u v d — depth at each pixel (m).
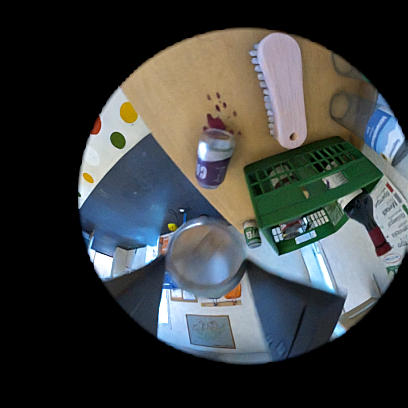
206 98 0.166
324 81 0.156
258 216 0.212
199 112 0.183
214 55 0.111
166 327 1.332
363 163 0.195
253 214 0.503
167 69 0.107
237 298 1.590
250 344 1.059
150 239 2.449
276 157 0.283
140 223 1.858
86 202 1.066
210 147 0.181
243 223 0.550
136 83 0.103
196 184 0.317
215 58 0.115
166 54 0.088
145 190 1.326
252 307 1.453
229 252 0.082
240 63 0.129
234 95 0.173
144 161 1.032
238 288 1.626
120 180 1.079
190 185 1.466
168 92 0.138
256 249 2.016
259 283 0.070
